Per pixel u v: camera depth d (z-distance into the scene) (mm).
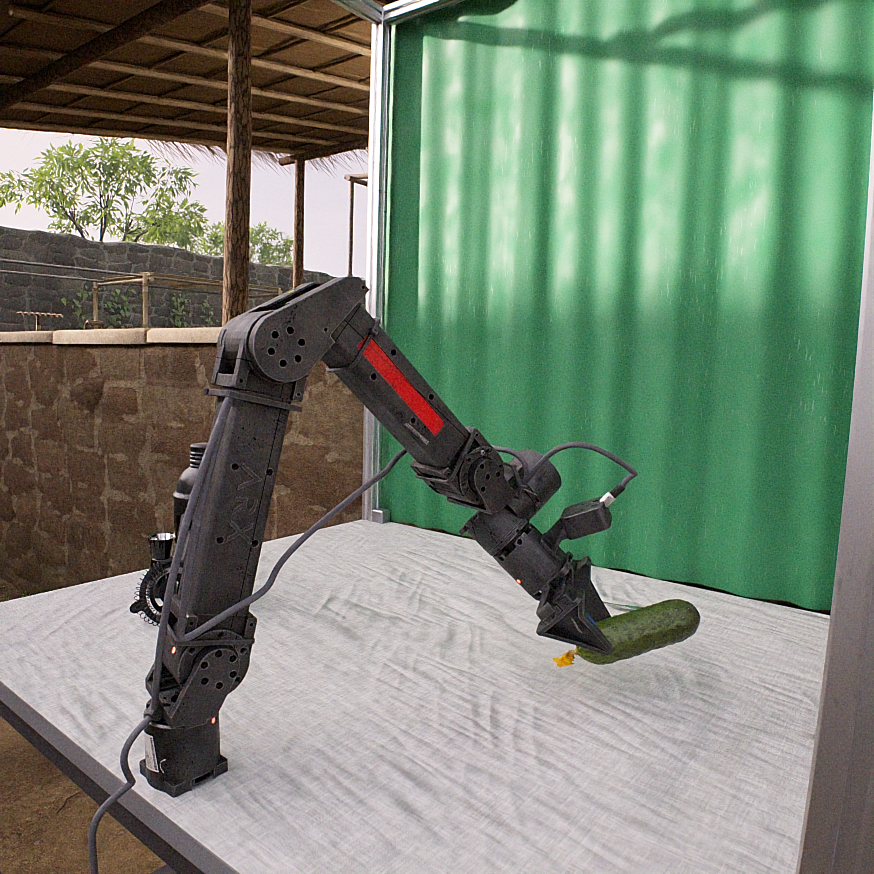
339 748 620
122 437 2454
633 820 527
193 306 10194
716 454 1099
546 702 718
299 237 5400
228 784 558
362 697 718
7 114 3607
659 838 506
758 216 1021
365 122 4627
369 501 1504
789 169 990
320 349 563
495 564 1213
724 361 1081
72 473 2713
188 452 2201
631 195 1144
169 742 538
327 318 564
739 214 1047
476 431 691
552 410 1276
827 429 987
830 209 962
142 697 697
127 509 2466
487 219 1331
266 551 1249
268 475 567
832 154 954
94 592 999
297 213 5377
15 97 2986
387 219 1478
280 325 540
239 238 2096
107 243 9044
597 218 1190
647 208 1134
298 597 1014
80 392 2607
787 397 1023
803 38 966
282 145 5256
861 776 230
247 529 558
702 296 1088
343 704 701
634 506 1184
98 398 2538
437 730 657
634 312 1161
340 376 639
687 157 1075
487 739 643
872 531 219
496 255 1323
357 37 2946
